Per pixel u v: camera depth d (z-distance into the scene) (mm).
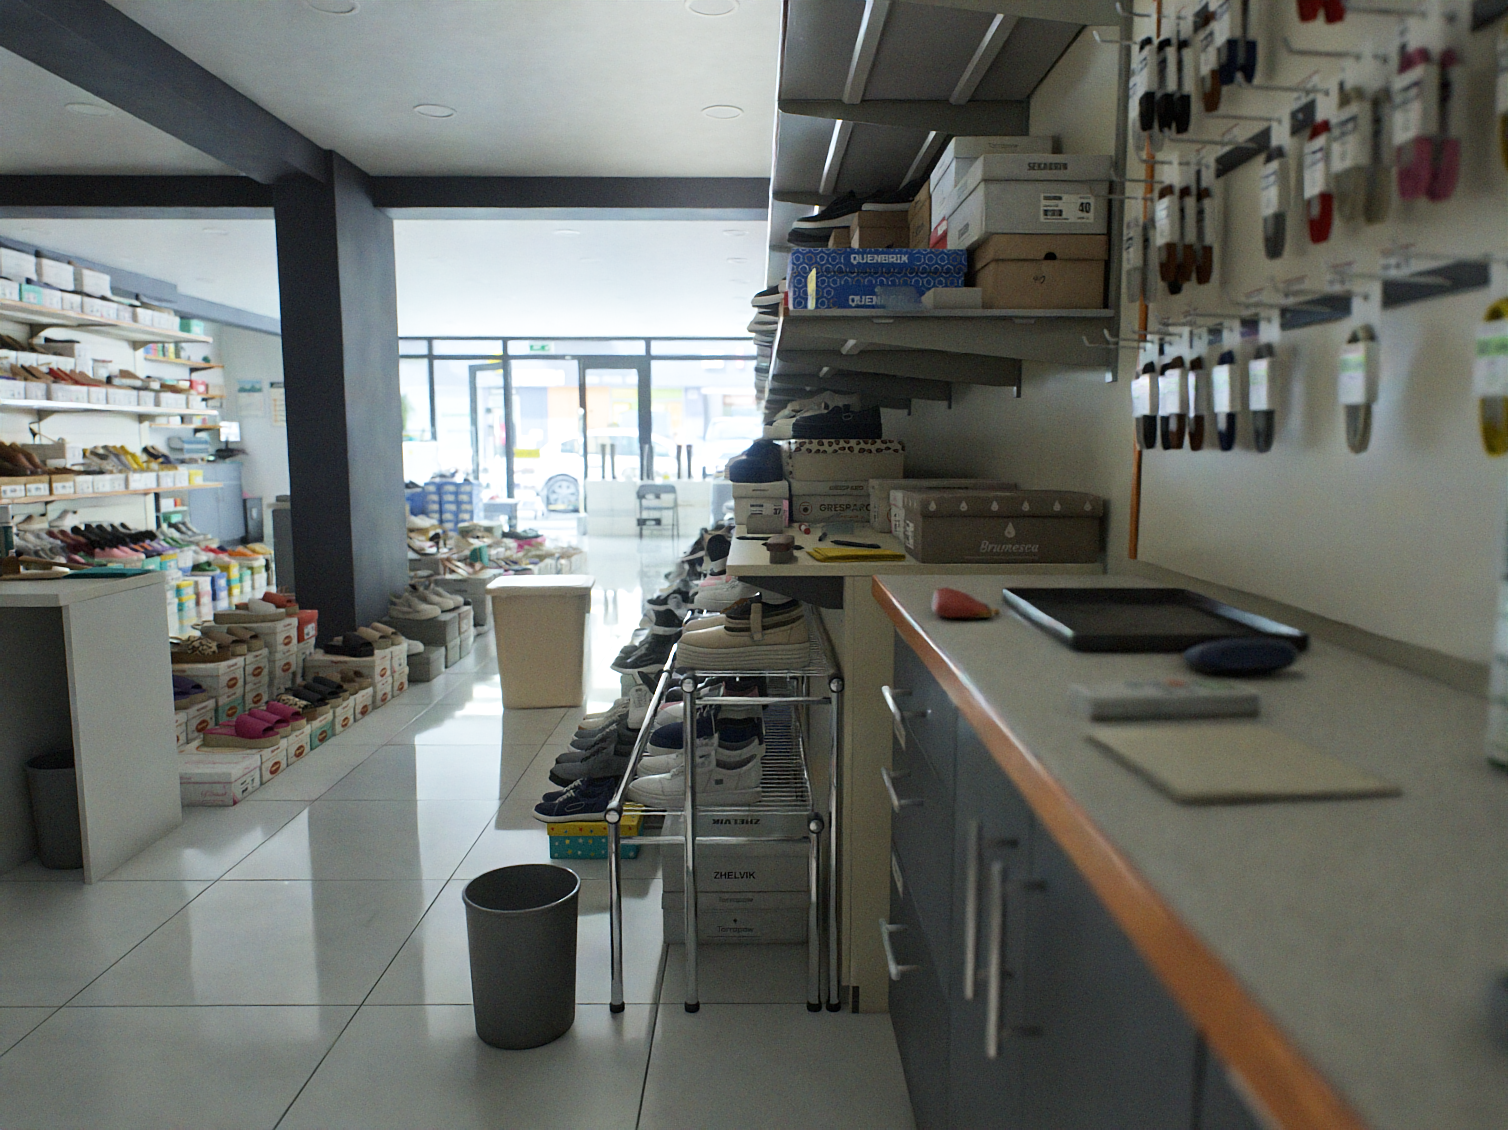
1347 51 1035
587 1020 2023
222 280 8317
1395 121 946
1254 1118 493
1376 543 1076
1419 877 545
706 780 2072
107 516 8080
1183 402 1432
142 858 2807
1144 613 1360
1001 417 2805
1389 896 522
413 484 10422
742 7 3082
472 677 4964
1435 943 473
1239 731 797
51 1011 2054
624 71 3616
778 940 2330
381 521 5168
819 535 2535
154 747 2915
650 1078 1839
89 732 2631
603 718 3547
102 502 8019
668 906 2313
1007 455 2738
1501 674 707
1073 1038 775
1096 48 2021
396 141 4461
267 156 4152
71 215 5239
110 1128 1704
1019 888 846
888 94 2474
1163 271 1436
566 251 7038
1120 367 1889
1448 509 964
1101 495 1993
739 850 2297
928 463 3993
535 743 3880
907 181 3257
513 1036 1916
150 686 2896
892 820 1804
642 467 12468
